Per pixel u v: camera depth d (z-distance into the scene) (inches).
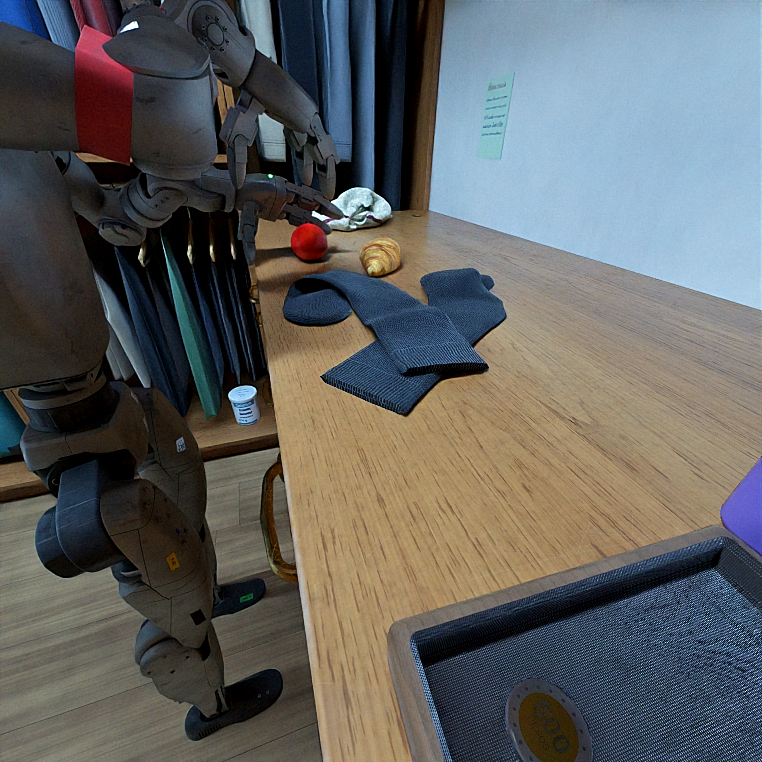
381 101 44.75
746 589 5.49
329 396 10.43
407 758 4.19
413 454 8.44
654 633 5.04
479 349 13.03
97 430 17.17
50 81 8.00
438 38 37.15
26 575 41.12
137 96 8.57
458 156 37.97
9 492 49.43
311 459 8.28
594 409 10.00
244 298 66.19
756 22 15.40
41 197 12.79
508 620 4.93
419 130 43.40
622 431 9.21
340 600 5.67
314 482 7.70
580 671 4.66
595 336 14.05
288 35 34.86
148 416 23.32
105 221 21.81
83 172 19.54
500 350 12.98
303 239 22.13
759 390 10.89
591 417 9.69
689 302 17.42
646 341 13.71
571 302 17.29
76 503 16.01
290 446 8.64
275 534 11.51
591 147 23.52
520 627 5.07
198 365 49.72
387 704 4.60
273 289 18.57
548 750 3.98
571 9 23.29
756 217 16.42
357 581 5.93
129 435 18.50
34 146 8.86
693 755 4.01
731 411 9.98
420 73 41.01
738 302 17.55
